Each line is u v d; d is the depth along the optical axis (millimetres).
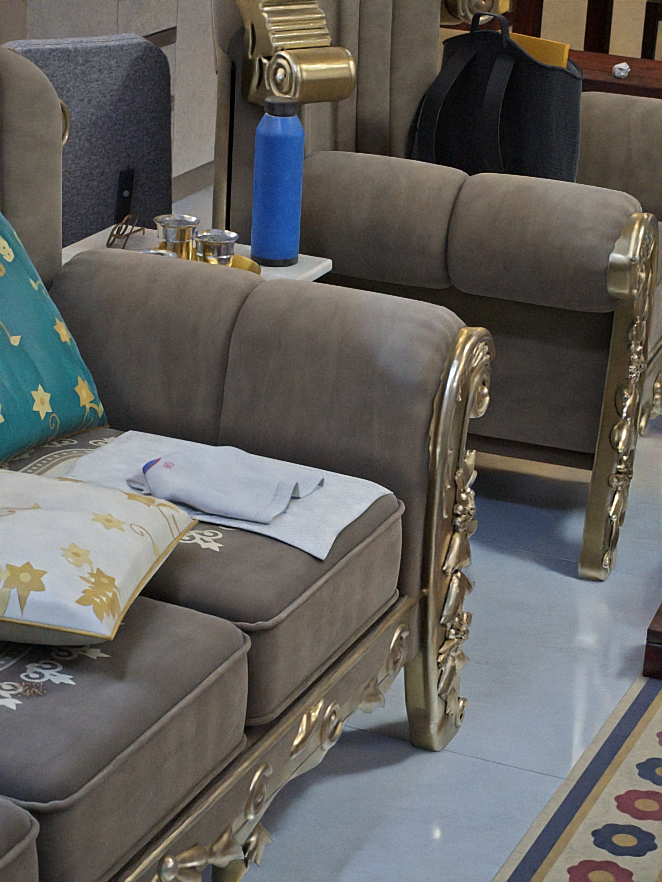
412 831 3217
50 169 3425
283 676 2828
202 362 3276
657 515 4401
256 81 3997
